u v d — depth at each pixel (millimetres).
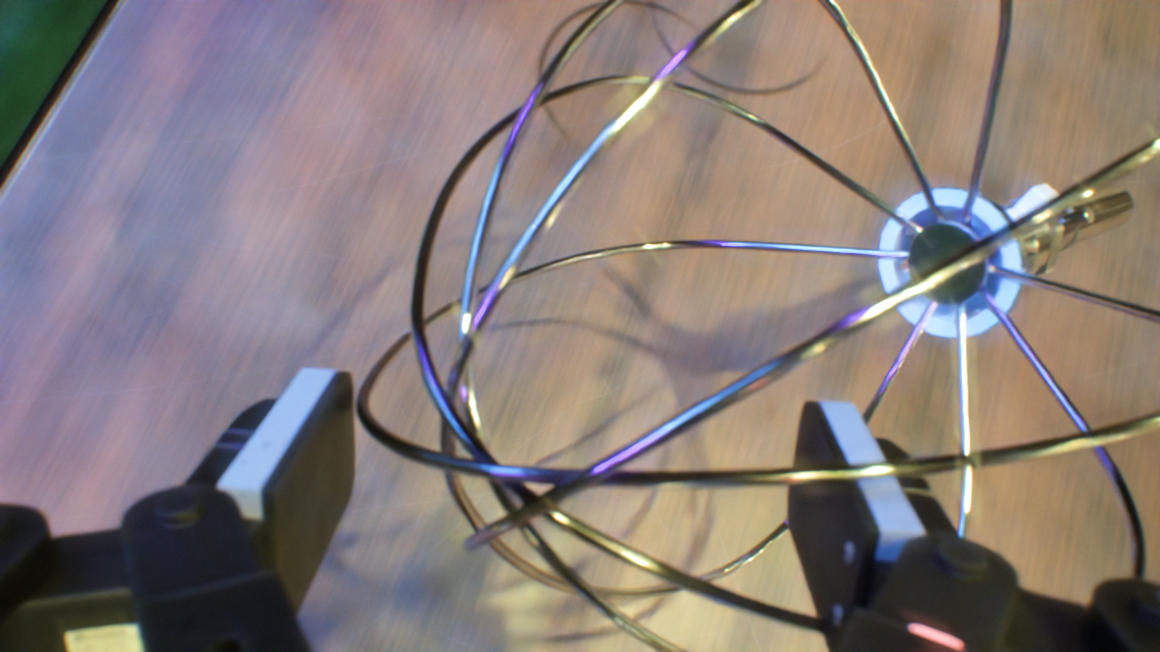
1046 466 334
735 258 344
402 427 311
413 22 358
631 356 328
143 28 343
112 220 320
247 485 110
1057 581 322
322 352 316
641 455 111
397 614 294
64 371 304
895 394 336
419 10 359
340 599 293
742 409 327
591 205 344
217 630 78
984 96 379
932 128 371
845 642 81
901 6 387
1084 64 390
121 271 316
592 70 361
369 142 341
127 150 329
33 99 687
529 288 331
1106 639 94
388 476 306
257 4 352
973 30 388
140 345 309
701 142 357
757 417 327
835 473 113
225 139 334
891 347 341
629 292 335
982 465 115
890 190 361
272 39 348
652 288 337
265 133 337
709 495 317
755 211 351
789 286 343
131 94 335
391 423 311
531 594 300
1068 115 381
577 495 312
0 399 299
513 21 363
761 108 365
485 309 124
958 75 380
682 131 357
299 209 330
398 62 352
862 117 369
